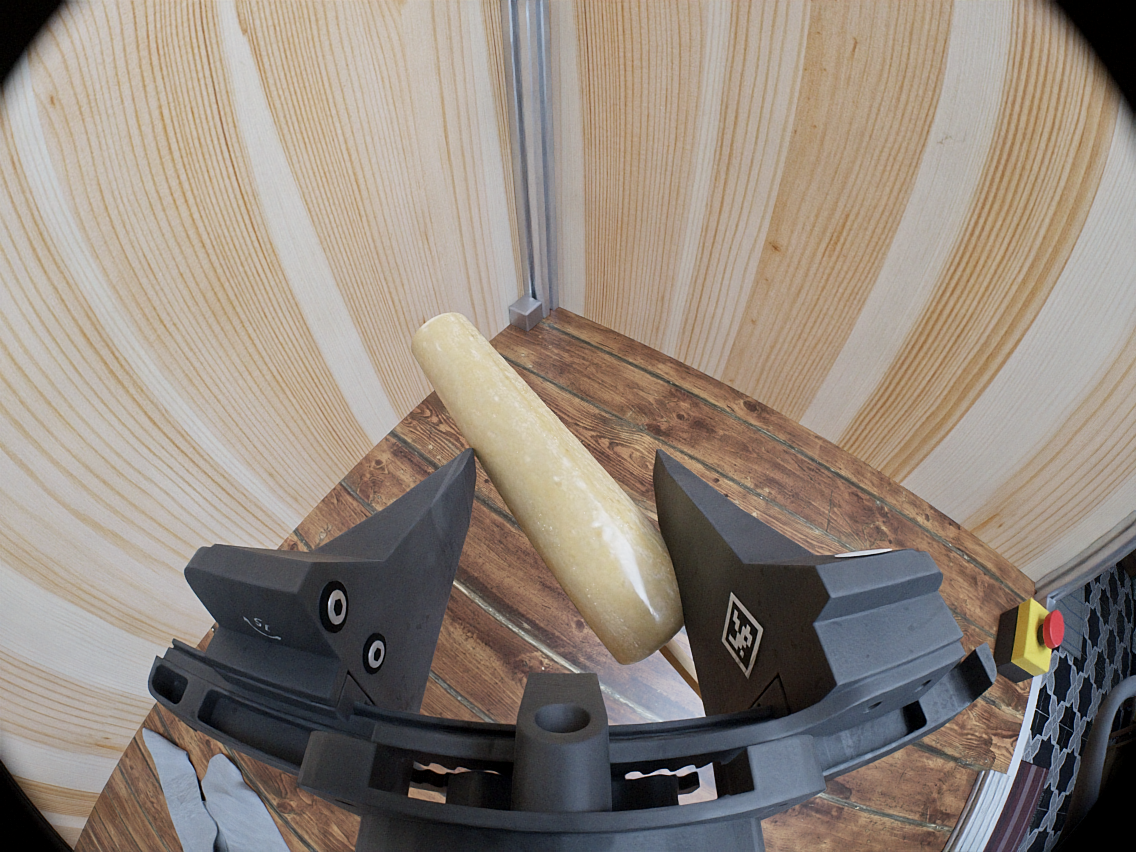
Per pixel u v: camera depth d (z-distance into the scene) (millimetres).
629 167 326
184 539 236
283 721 51
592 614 107
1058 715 459
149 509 200
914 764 186
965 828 105
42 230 68
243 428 260
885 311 265
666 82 245
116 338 143
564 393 434
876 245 237
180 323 182
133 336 154
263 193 190
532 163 346
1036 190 106
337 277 276
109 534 168
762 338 369
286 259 232
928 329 245
